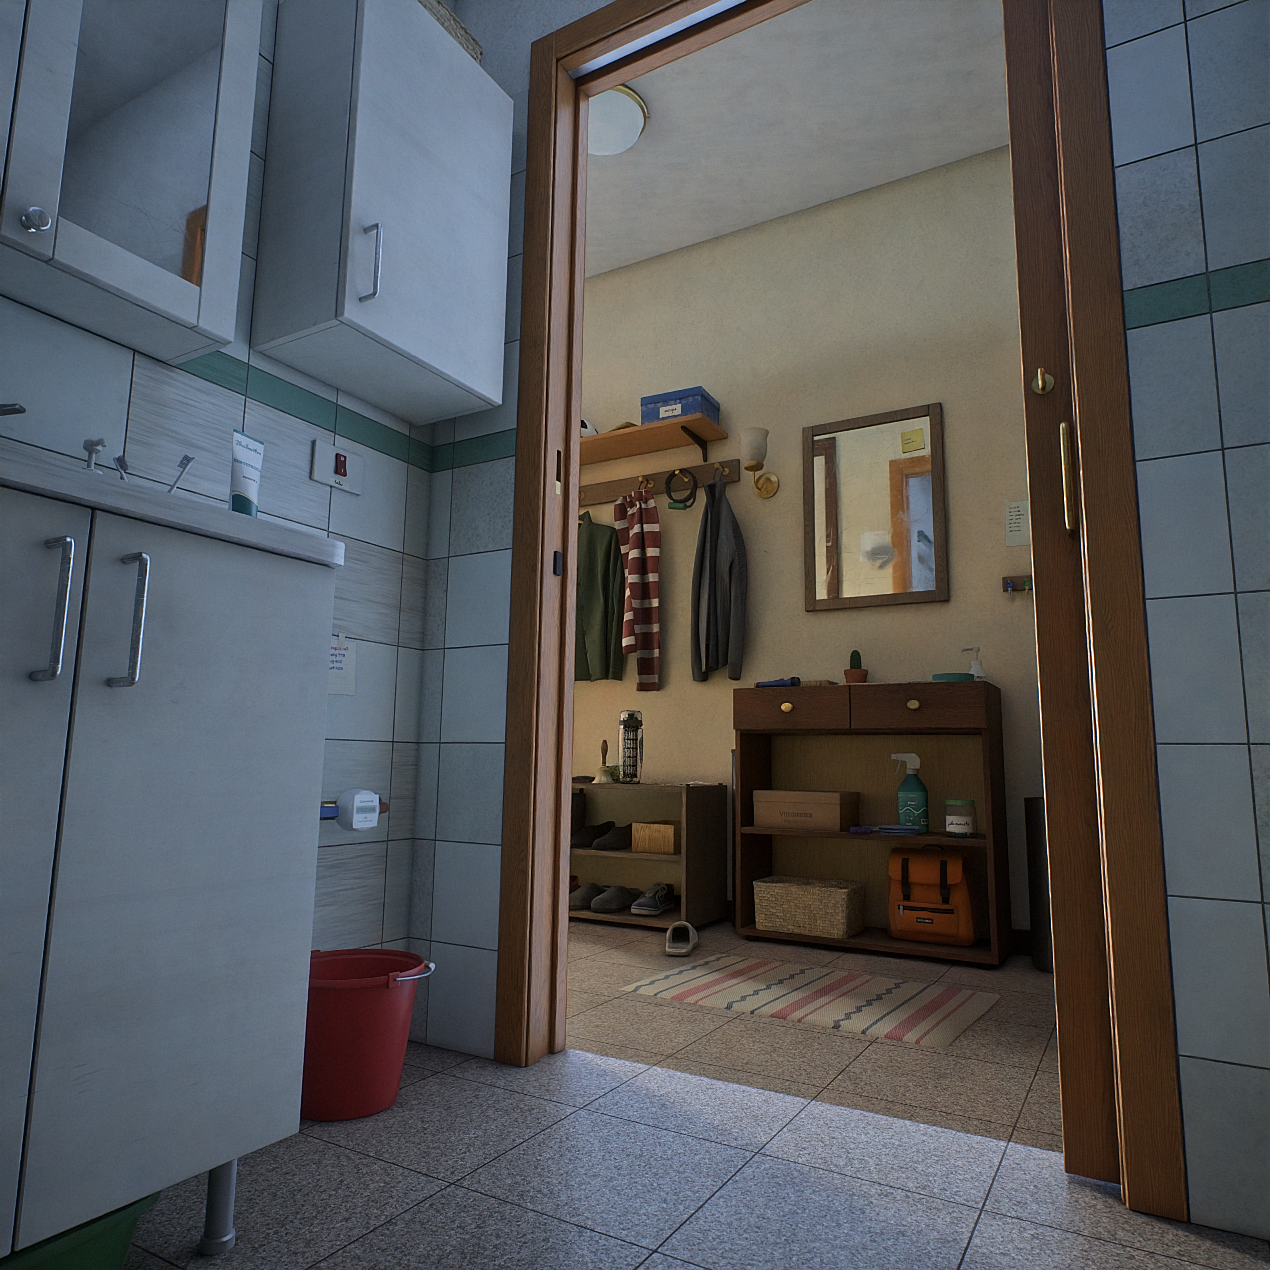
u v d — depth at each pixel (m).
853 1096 1.518
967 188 3.120
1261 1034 1.097
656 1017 1.973
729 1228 1.079
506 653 1.789
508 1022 1.662
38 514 0.840
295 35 1.639
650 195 3.373
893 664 3.026
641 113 2.908
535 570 1.775
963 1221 1.105
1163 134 1.294
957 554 2.967
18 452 0.810
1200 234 1.251
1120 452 1.262
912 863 2.686
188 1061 0.934
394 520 1.860
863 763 3.011
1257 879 1.120
